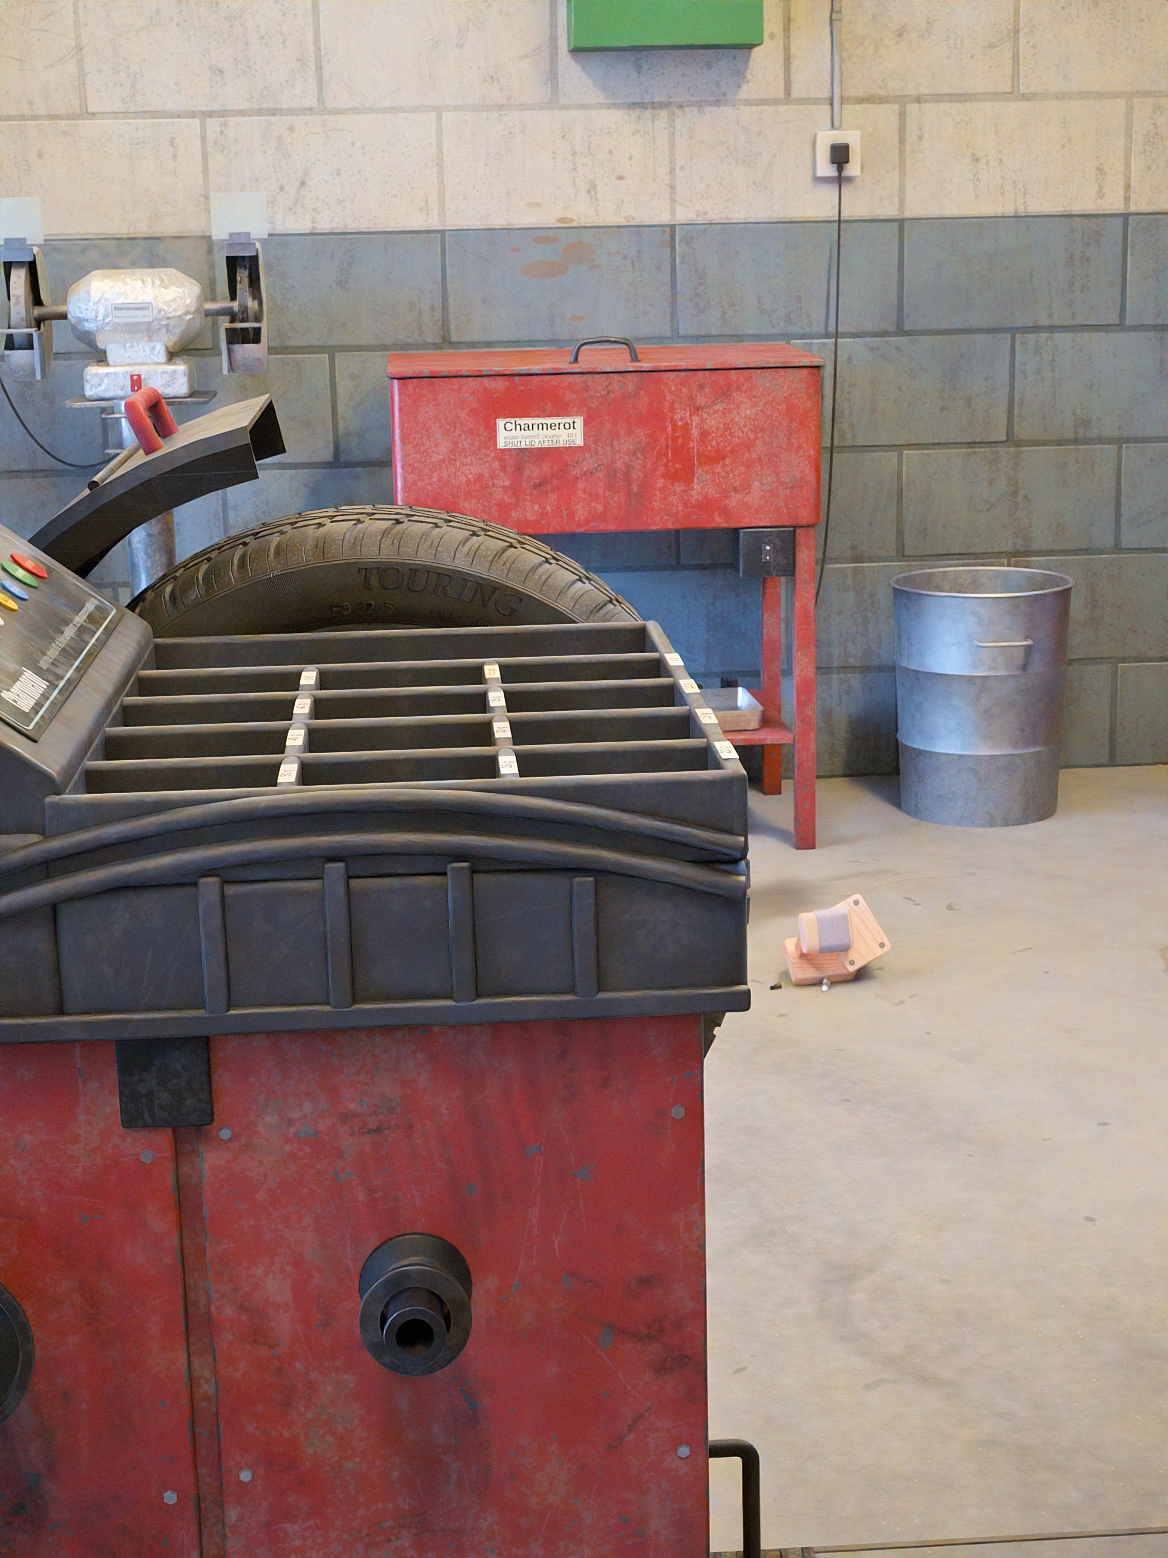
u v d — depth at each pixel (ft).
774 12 15.583
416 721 5.173
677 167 15.756
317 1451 4.906
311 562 6.401
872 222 15.924
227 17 15.360
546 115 15.629
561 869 4.609
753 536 14.435
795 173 15.816
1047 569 16.518
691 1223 4.851
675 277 15.916
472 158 15.657
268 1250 4.802
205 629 6.406
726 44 15.152
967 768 15.277
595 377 14.162
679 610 16.409
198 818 4.499
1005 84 15.778
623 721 5.200
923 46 15.689
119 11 15.305
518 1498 4.960
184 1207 4.797
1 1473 4.869
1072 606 16.587
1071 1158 10.101
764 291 15.970
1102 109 15.861
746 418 14.276
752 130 15.737
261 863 4.554
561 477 14.279
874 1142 10.321
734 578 16.387
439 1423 4.910
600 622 6.506
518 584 6.453
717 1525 7.381
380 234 15.726
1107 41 15.763
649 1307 4.885
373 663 5.800
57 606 5.629
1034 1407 8.049
